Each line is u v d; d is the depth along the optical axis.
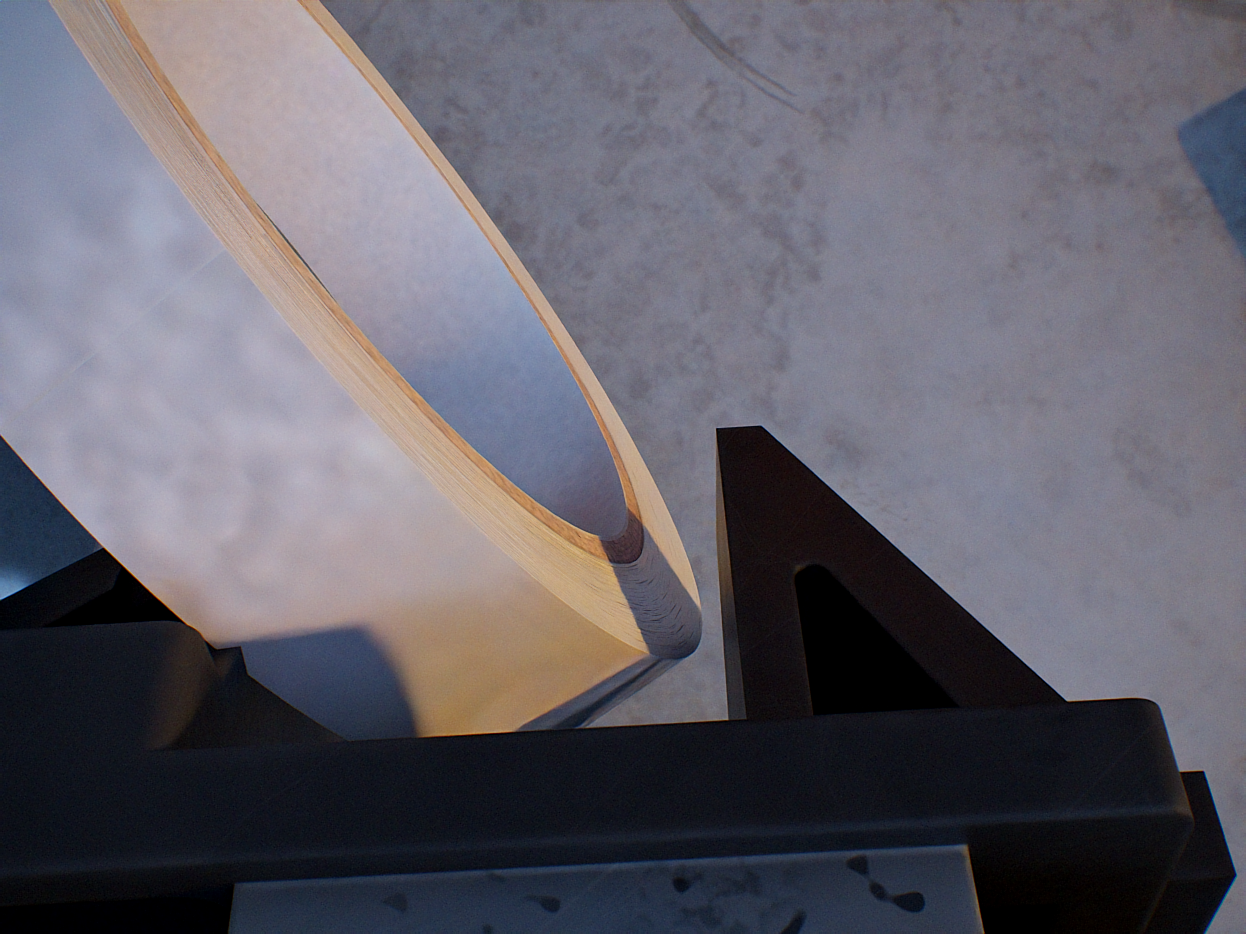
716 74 0.323
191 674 0.093
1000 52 0.323
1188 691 0.315
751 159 0.321
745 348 0.319
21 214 0.094
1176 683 0.315
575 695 0.122
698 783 0.085
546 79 0.322
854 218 0.321
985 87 0.323
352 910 0.084
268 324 0.095
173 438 0.097
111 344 0.095
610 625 0.117
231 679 0.101
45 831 0.085
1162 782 0.083
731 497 0.132
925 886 0.083
